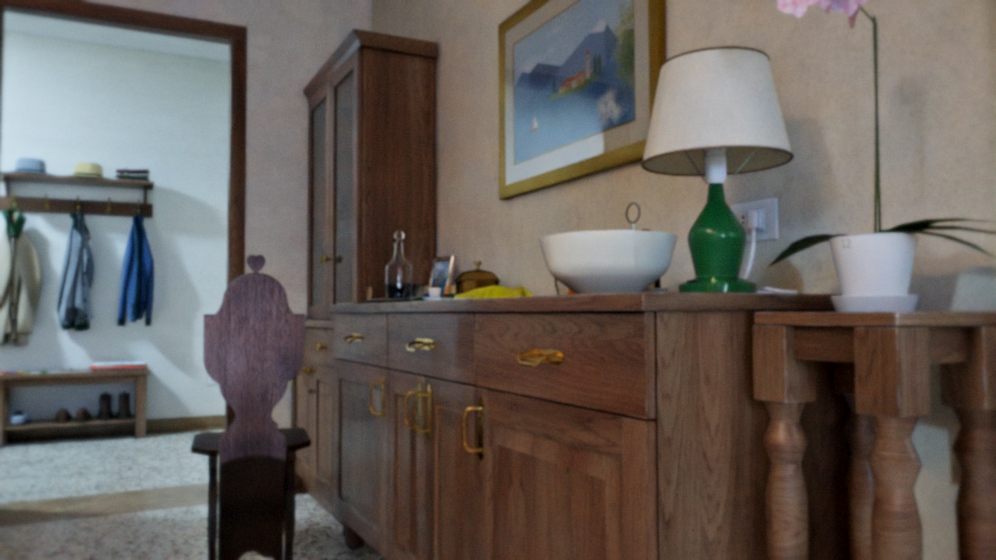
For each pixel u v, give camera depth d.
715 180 1.298
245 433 2.076
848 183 1.320
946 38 1.168
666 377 1.122
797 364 1.121
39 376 4.714
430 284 2.825
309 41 3.697
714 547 1.150
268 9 3.614
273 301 2.005
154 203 5.371
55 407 5.047
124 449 4.581
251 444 2.090
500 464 1.520
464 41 2.806
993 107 1.103
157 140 5.397
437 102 3.034
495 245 2.548
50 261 5.069
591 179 2.037
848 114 1.323
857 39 1.309
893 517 0.961
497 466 1.535
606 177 1.975
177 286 5.416
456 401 1.718
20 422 4.694
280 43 3.633
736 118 1.200
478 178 2.677
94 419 4.958
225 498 2.107
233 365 2.017
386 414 2.157
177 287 5.415
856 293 1.094
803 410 1.246
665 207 1.760
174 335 5.393
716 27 1.619
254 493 2.130
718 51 1.231
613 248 1.311
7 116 4.993
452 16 2.911
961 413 1.063
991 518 1.034
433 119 3.023
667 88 1.275
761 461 1.200
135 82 5.348
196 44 5.495
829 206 1.355
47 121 5.095
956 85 1.153
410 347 1.991
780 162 1.332
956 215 1.149
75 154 5.161
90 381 4.872
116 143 5.278
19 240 4.888
